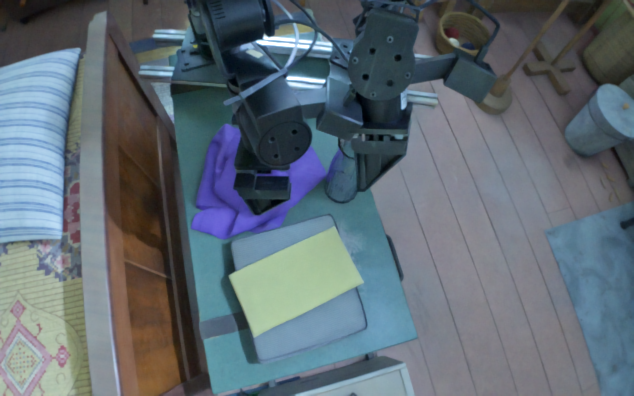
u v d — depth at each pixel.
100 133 0.580
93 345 0.464
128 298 0.592
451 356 1.124
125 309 0.552
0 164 0.527
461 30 1.597
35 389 0.499
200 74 0.796
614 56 1.441
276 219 0.724
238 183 0.415
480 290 1.208
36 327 0.544
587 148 1.380
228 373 0.619
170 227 0.919
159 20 1.546
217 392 0.607
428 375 1.100
